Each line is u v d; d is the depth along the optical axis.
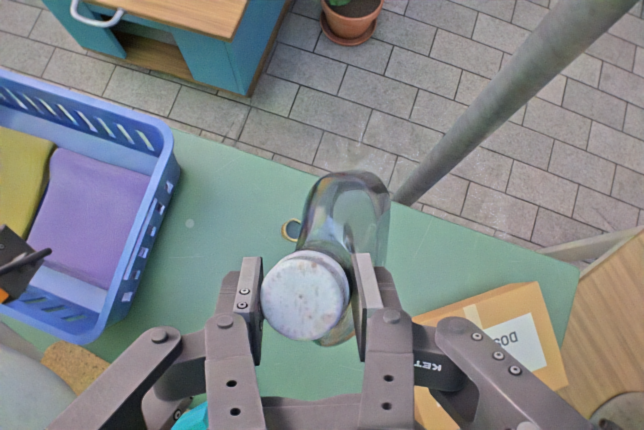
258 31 1.099
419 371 0.139
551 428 0.102
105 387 0.116
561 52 0.300
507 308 0.418
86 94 1.247
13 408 0.158
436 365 0.136
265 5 1.075
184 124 1.242
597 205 1.246
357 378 0.464
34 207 0.467
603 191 1.253
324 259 0.166
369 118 1.260
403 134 1.256
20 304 0.394
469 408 0.133
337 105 1.263
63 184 0.459
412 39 1.300
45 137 0.488
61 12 1.026
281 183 0.490
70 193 0.461
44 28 1.274
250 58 1.117
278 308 0.160
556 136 1.271
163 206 0.465
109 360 0.458
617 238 0.628
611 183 1.257
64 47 1.267
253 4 0.985
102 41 1.128
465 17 1.317
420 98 1.273
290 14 1.300
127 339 0.462
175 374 0.133
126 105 1.246
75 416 0.107
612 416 0.515
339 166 1.238
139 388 0.117
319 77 1.273
